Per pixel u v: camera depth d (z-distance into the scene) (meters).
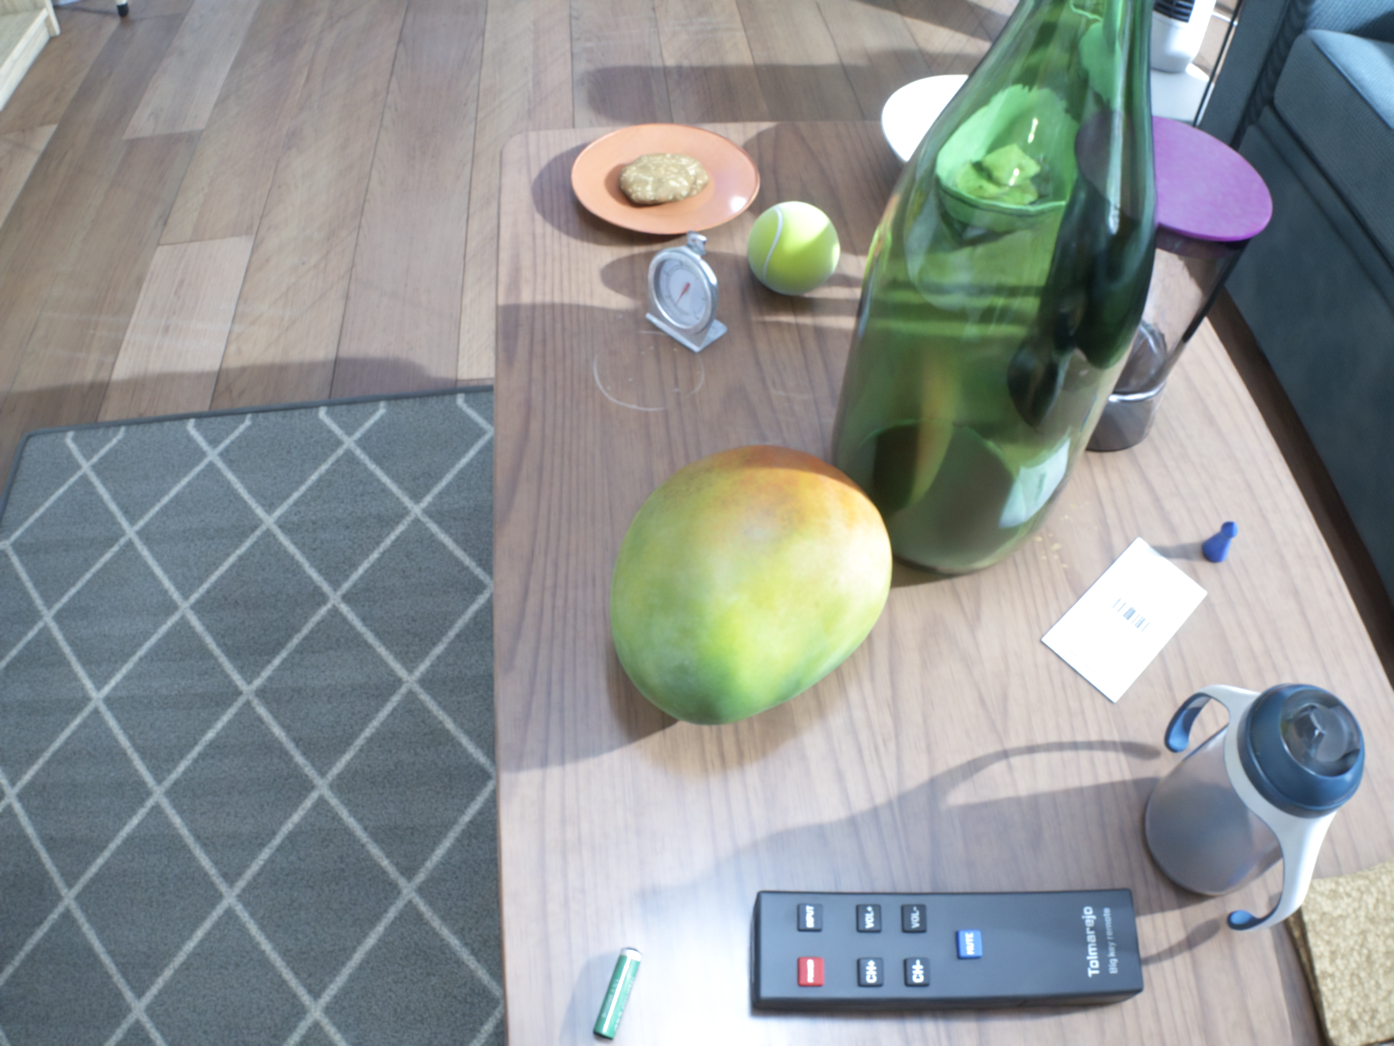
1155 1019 0.464
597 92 1.700
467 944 0.893
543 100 1.683
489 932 0.900
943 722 0.562
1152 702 0.570
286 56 1.786
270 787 0.971
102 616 1.076
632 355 0.720
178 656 1.052
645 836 0.522
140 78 1.761
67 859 0.912
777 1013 0.470
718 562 0.488
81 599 1.088
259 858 0.928
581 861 0.513
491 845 0.948
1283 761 0.414
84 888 0.897
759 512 0.499
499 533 0.630
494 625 0.594
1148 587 0.615
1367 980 0.459
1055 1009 0.469
